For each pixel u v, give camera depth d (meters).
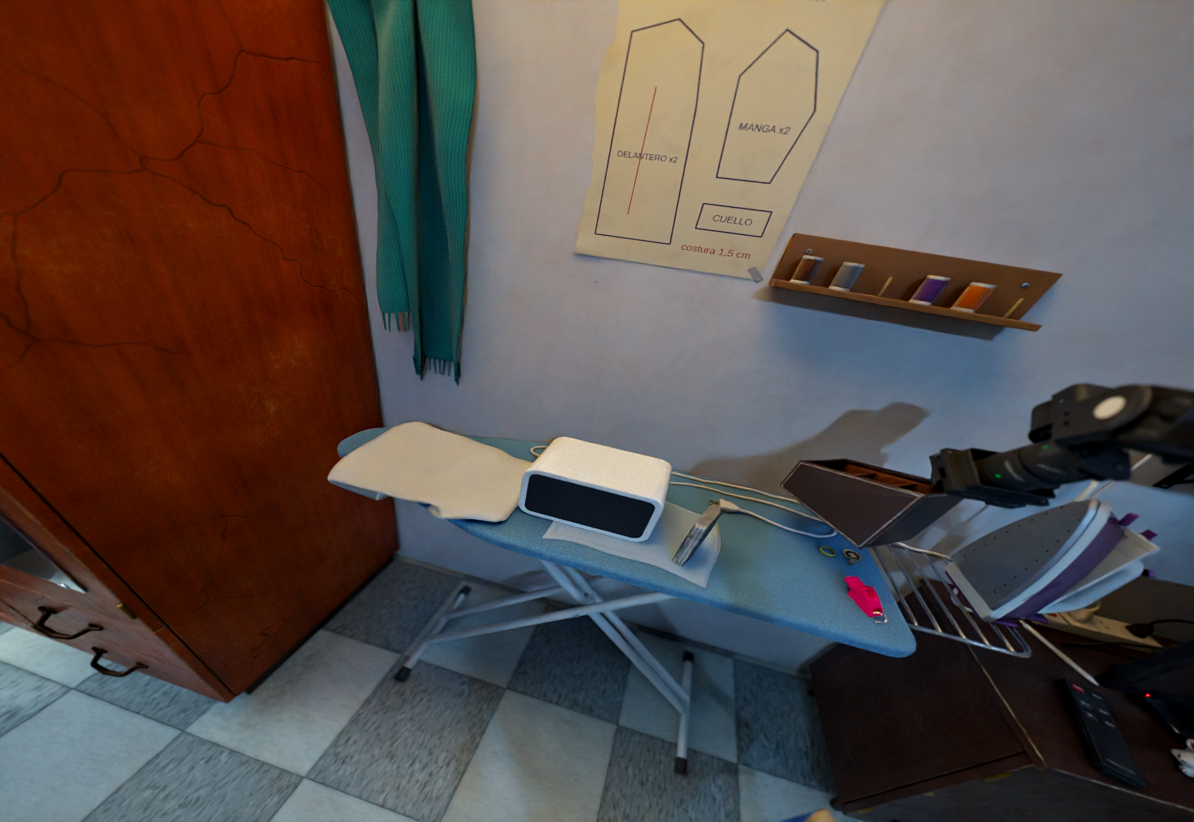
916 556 0.852
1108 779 0.531
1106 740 0.564
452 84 0.521
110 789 0.761
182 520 0.615
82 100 0.377
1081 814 0.621
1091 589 0.537
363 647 1.075
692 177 0.560
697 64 0.492
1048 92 0.439
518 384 0.840
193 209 0.485
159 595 0.626
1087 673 0.677
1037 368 0.595
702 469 0.854
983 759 0.624
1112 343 0.556
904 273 0.556
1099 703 0.617
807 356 0.665
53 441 0.447
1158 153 0.446
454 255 0.654
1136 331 0.542
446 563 1.339
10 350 0.394
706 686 1.120
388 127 0.546
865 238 0.554
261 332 0.619
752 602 0.514
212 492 0.643
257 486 0.718
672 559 0.556
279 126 0.537
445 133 0.550
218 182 0.498
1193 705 0.597
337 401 0.819
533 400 0.855
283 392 0.695
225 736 0.860
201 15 0.429
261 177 0.540
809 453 0.770
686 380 0.743
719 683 1.134
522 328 0.761
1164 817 0.571
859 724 0.884
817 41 0.458
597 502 0.551
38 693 0.878
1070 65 0.425
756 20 0.459
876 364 0.646
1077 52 0.419
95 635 0.764
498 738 0.932
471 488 0.628
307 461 0.805
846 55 0.458
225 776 0.802
